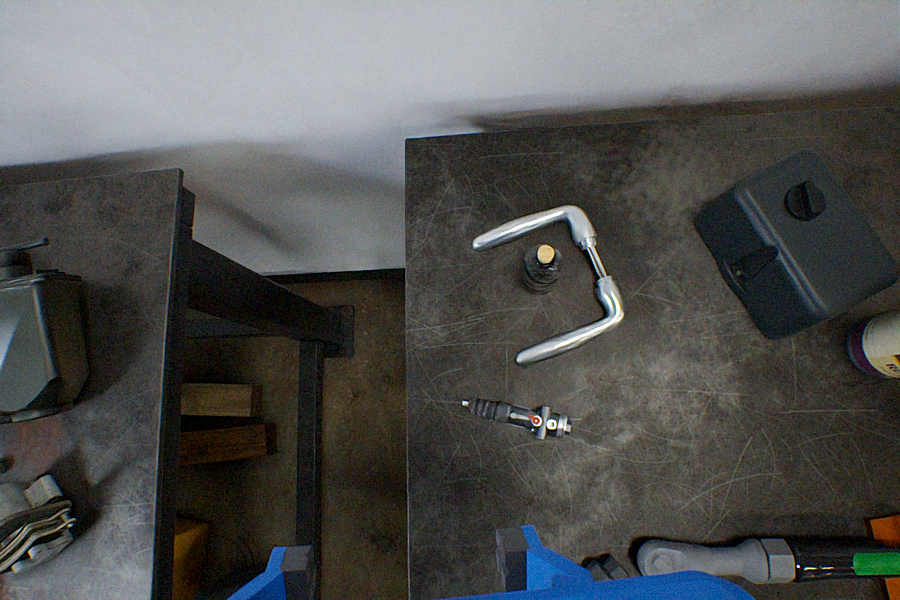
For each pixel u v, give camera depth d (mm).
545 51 559
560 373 567
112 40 521
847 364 529
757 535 512
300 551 194
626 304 570
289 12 494
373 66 580
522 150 617
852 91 629
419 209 621
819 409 525
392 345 1518
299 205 983
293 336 1312
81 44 524
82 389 640
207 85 605
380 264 1409
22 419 567
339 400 1510
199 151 763
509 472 556
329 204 982
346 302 1560
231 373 1569
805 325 477
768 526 512
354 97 640
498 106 666
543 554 186
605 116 691
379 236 1175
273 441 1489
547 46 551
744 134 586
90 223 681
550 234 595
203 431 1476
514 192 610
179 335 685
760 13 500
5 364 557
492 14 503
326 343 1468
